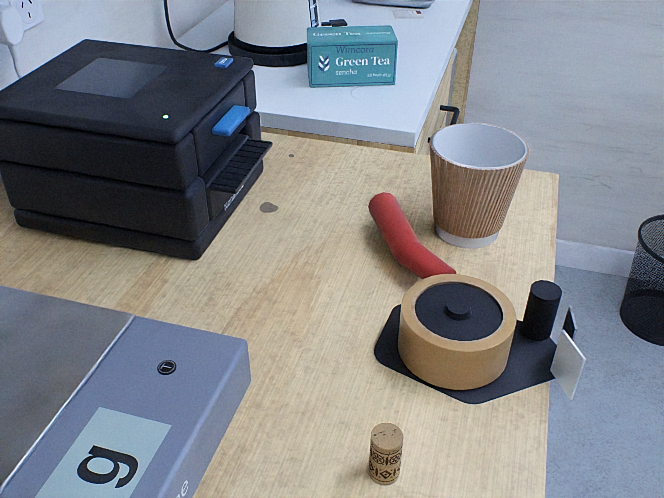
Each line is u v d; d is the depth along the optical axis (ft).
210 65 2.476
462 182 2.245
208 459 1.683
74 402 1.646
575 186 6.548
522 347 2.039
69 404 1.641
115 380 1.702
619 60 5.750
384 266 2.361
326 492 1.655
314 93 3.508
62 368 1.717
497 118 6.368
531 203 2.681
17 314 1.877
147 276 2.317
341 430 1.803
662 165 6.179
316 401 1.881
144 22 3.863
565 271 6.997
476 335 1.856
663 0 5.387
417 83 3.610
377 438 1.604
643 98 5.877
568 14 5.651
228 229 2.539
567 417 5.495
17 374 1.701
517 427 1.811
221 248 2.444
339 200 2.698
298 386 1.925
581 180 6.493
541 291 1.986
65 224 2.429
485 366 1.852
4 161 2.351
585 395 5.679
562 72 5.945
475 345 1.816
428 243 2.469
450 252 2.426
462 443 1.770
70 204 2.358
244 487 1.666
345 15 4.492
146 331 1.842
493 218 2.351
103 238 2.412
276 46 3.745
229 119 2.329
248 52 3.769
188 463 1.558
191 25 4.411
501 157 2.450
